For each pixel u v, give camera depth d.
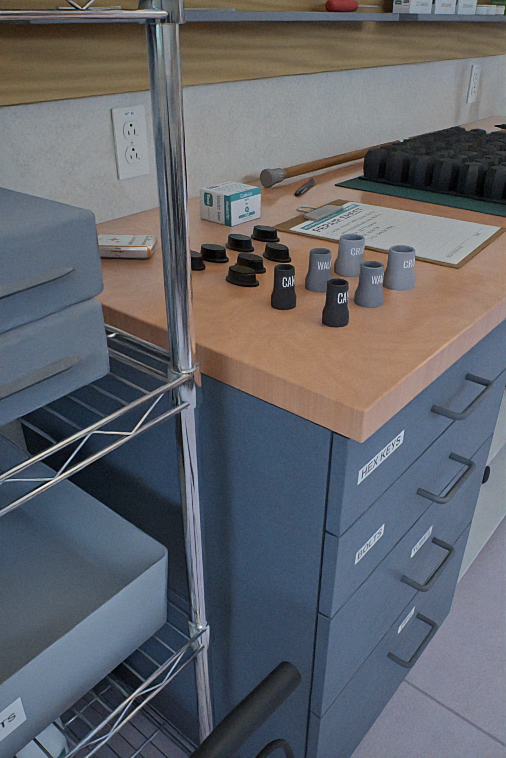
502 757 1.126
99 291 0.535
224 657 0.926
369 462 0.647
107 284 0.818
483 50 1.950
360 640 0.842
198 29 1.064
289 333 0.692
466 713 1.200
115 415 0.517
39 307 0.491
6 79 0.841
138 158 1.072
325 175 1.375
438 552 1.024
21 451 0.473
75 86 0.923
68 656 0.627
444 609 1.228
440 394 0.756
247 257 0.854
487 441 1.032
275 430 0.648
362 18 1.260
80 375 0.542
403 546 0.851
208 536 0.818
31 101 0.879
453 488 0.814
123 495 0.929
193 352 0.572
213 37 1.095
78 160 0.990
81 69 0.922
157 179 0.493
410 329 0.702
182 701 1.099
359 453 0.619
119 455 0.888
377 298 0.749
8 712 0.585
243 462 0.705
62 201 0.992
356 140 1.591
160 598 0.726
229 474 0.732
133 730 1.171
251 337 0.684
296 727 0.870
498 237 0.994
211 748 0.529
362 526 0.696
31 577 0.823
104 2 0.914
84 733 1.165
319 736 0.845
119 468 0.903
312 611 0.733
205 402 0.707
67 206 0.512
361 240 0.824
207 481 0.768
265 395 0.636
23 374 0.494
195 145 1.172
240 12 1.003
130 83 0.995
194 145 1.170
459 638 1.346
